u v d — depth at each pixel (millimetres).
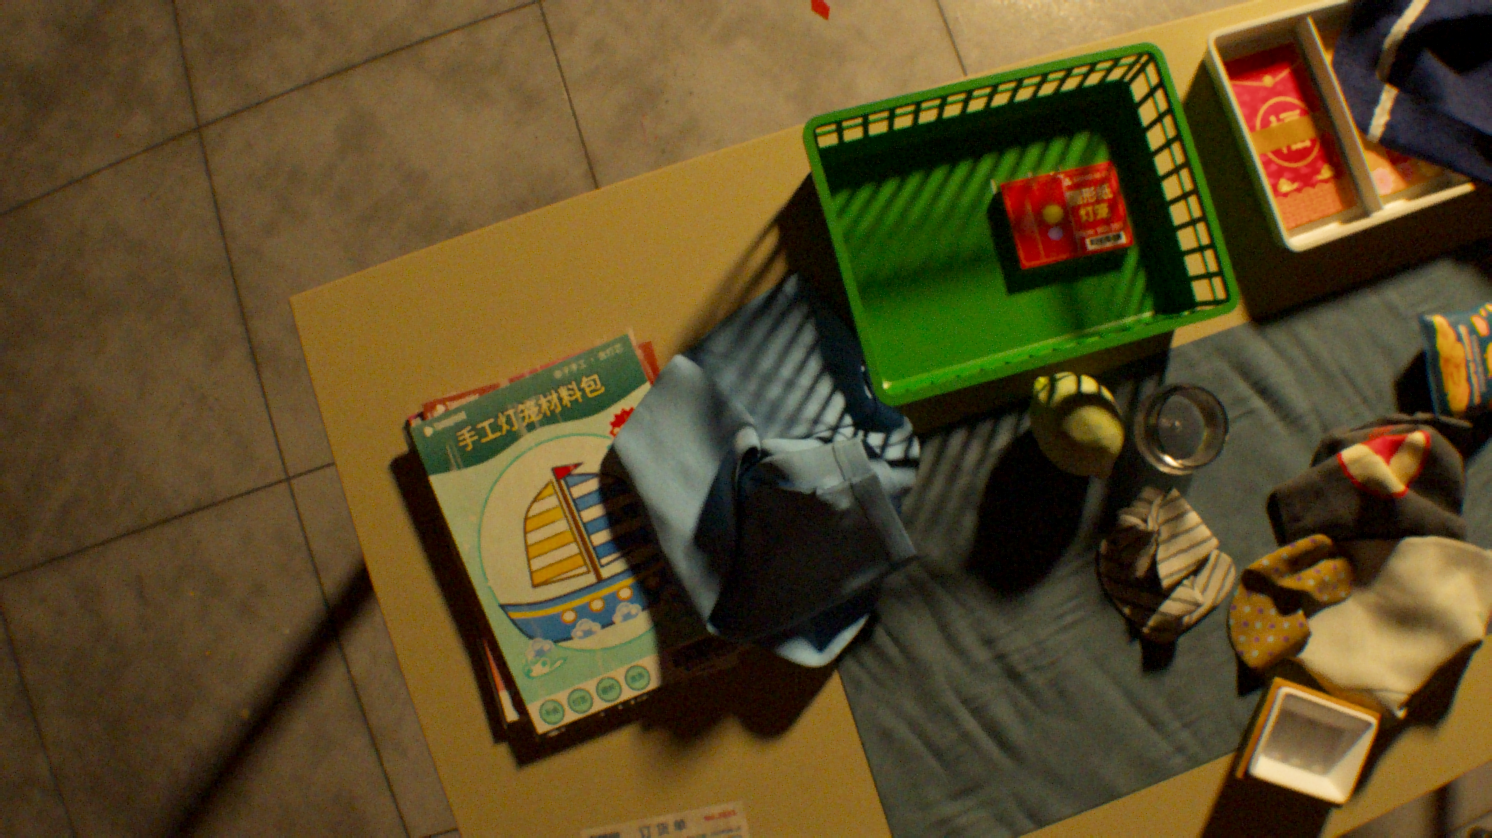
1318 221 1061
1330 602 1036
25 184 1825
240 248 1821
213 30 1838
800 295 1052
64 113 1831
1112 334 1007
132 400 1809
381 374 1052
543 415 1034
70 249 1820
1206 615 1045
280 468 1806
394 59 1836
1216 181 1064
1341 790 994
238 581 1797
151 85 1833
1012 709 1040
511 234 1058
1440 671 1044
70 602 1794
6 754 1780
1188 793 1038
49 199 1824
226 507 1802
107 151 1828
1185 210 1062
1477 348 1017
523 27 1839
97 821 1777
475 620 1043
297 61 1835
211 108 1831
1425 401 1054
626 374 1036
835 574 994
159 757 1783
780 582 994
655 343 1054
